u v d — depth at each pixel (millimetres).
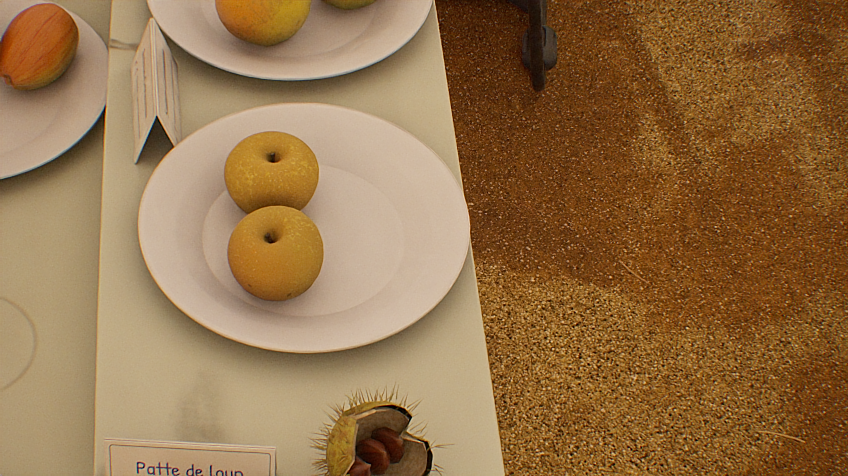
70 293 1244
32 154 1314
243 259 1093
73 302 1239
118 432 1048
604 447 2235
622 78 2701
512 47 2729
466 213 1162
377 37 1283
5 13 1419
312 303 1125
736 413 2285
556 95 2663
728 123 2652
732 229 2506
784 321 2397
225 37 1286
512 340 2341
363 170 1202
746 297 2421
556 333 2355
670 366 2331
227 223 1165
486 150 2574
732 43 2778
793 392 2315
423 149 1198
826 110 2691
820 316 2408
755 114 2671
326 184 1195
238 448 990
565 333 2356
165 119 1180
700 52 2757
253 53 1274
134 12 1300
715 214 2523
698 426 2267
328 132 1212
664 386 2307
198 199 1170
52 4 1362
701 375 2324
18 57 1337
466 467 1051
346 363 1096
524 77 2685
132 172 1191
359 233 1168
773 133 2646
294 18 1250
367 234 1168
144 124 1187
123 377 1076
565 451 2227
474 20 2765
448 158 1221
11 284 1245
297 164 1142
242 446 991
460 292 1142
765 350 2360
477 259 2432
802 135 2648
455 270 1128
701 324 2383
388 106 1251
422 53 1291
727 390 2310
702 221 2512
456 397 1085
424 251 1151
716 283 2435
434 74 1277
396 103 1254
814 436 2268
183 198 1164
